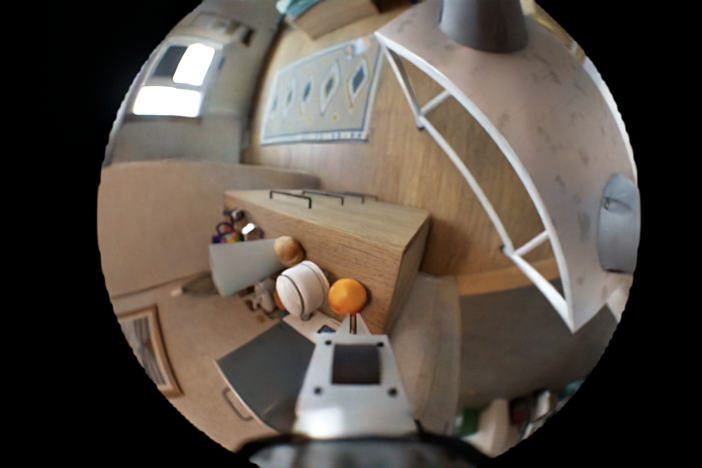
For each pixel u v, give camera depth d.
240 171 0.769
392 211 0.695
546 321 0.652
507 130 0.214
